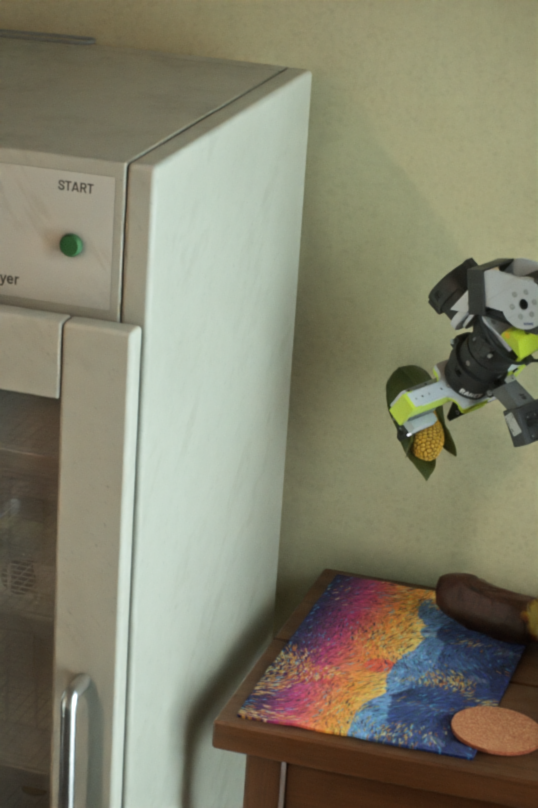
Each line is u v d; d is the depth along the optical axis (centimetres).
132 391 212.3
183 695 244.3
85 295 213.7
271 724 238.1
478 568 274.0
